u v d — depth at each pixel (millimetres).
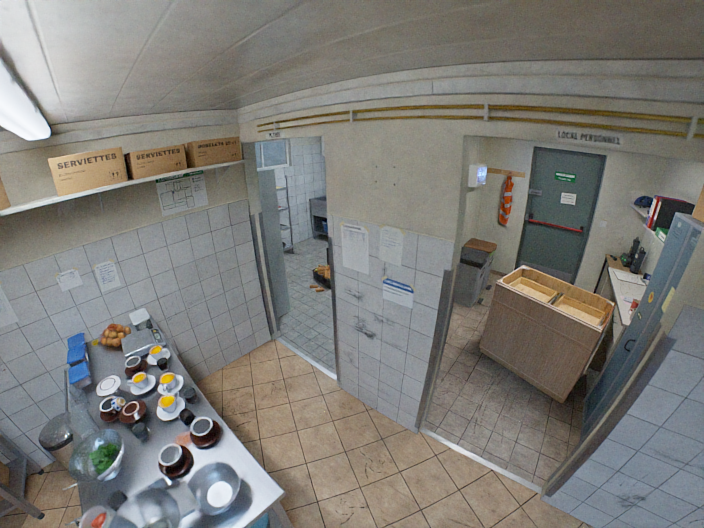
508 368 2447
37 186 1211
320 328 3268
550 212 3543
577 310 2070
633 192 2595
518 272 2591
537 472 1485
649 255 2359
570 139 812
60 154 1267
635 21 394
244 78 1130
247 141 2172
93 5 345
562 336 1864
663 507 817
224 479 888
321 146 5734
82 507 697
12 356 1229
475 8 488
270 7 497
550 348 1978
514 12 477
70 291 1478
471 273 3313
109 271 1671
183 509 676
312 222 5944
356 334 2013
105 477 812
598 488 1038
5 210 936
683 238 1045
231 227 2398
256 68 992
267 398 2309
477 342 2873
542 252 3797
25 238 1215
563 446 1615
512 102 908
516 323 2247
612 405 987
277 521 1197
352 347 2099
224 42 665
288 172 5287
